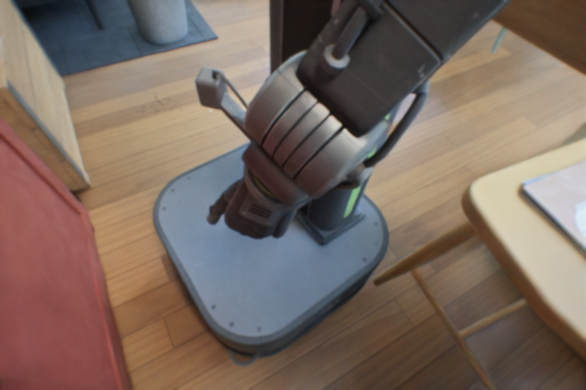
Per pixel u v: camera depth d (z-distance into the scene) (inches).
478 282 35.33
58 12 62.04
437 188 42.50
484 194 19.63
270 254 25.58
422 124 49.46
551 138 49.02
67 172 35.93
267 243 26.11
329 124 6.51
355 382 29.32
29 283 18.45
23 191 22.52
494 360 30.92
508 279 35.70
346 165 6.54
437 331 32.19
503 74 58.03
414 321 32.64
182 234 26.22
